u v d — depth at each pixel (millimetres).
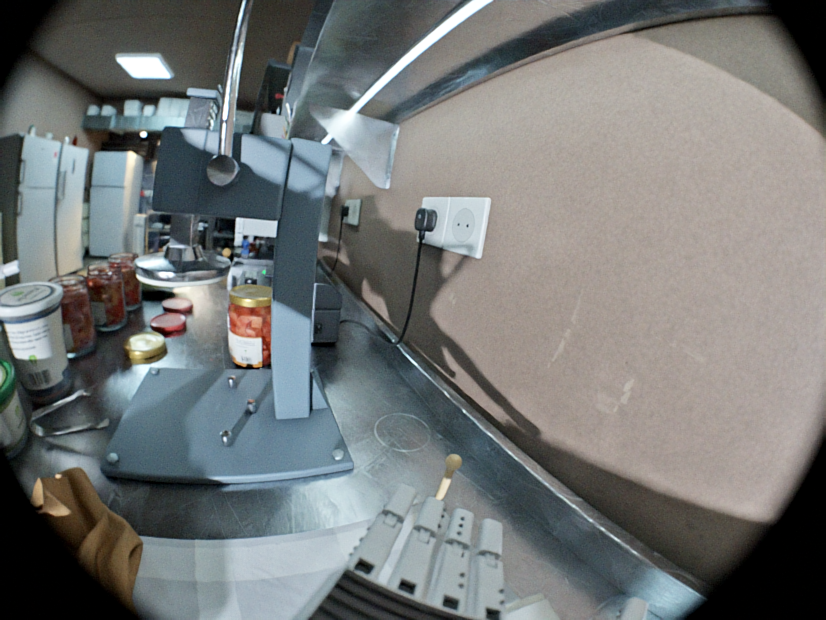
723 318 122
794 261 73
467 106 404
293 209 251
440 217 443
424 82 446
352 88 502
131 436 172
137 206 3510
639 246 189
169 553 90
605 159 215
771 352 83
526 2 200
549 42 255
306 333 284
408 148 579
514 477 233
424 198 491
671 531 102
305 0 1442
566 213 257
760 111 81
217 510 153
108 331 336
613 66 192
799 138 56
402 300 560
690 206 148
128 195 3118
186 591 67
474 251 368
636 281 190
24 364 110
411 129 573
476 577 79
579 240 243
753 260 103
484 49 312
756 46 62
